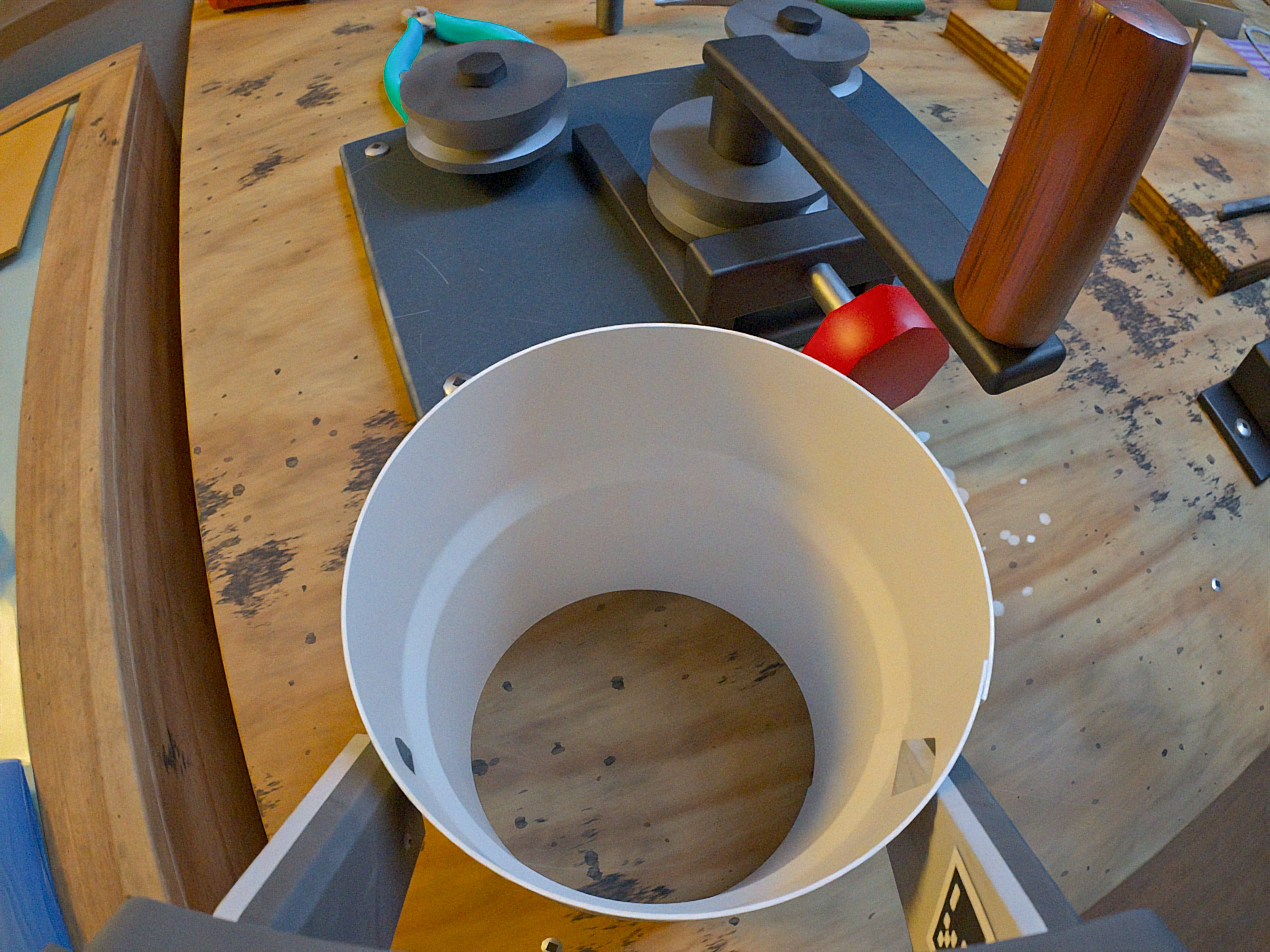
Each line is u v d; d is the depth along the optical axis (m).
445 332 0.250
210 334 0.266
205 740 0.274
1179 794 0.186
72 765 0.202
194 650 0.301
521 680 0.207
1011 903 0.072
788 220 0.232
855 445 0.141
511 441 0.150
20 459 0.260
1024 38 0.374
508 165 0.270
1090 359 0.270
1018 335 0.152
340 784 0.103
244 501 0.231
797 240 0.227
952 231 0.178
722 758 0.197
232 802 0.274
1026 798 0.189
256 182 0.311
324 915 0.079
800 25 0.286
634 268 0.266
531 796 0.191
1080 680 0.207
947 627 0.127
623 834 0.187
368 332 0.266
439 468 0.138
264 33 0.389
